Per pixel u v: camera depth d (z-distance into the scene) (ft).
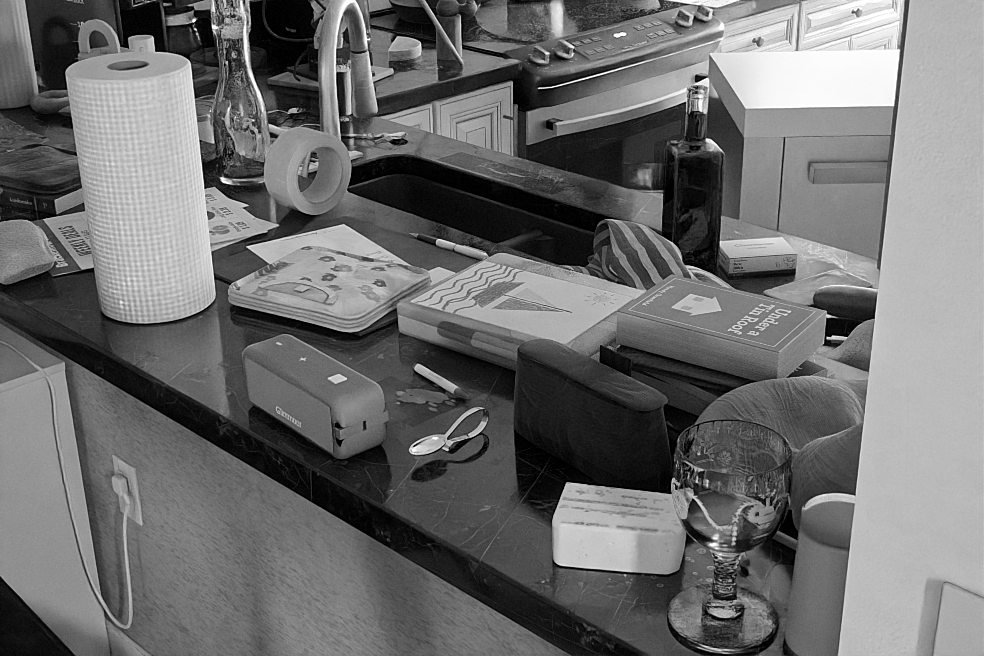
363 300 5.052
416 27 11.855
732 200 10.764
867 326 5.718
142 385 4.746
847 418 4.013
